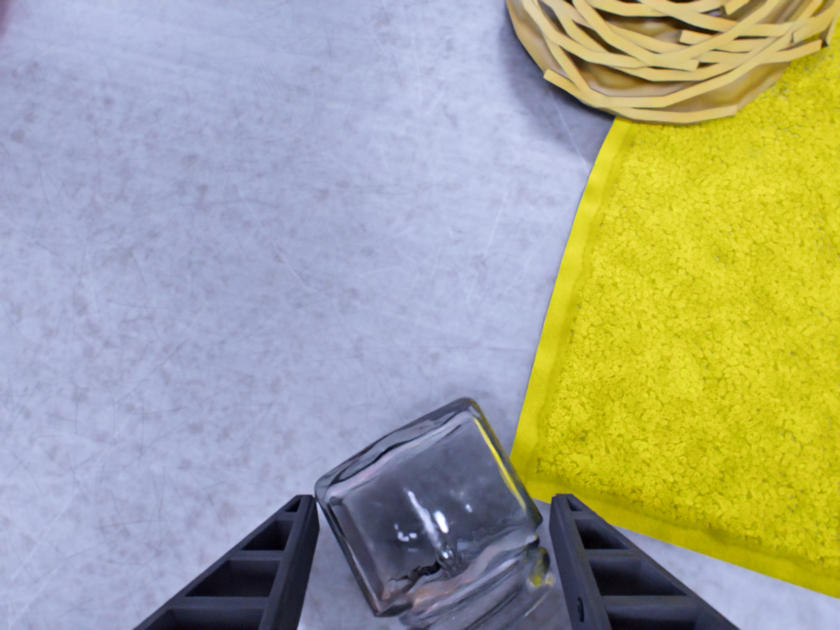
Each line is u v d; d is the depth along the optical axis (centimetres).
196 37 22.7
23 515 19.0
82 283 20.7
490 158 20.7
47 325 20.4
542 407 18.2
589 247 19.3
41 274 20.9
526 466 17.8
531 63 21.4
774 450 17.4
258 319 19.9
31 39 23.3
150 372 19.8
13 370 20.1
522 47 21.6
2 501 19.1
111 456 19.2
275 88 21.9
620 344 18.5
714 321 18.4
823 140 18.9
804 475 17.2
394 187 20.7
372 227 20.4
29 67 23.0
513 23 21.2
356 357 19.4
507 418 18.6
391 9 22.4
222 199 21.0
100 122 22.1
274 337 19.7
